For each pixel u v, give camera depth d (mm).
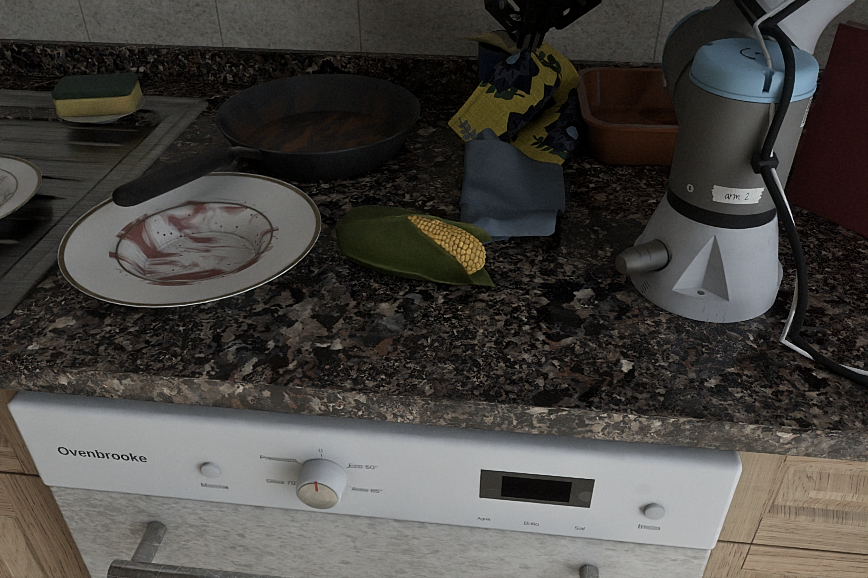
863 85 691
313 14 1024
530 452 578
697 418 539
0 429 699
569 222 762
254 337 614
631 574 658
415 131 945
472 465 593
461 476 603
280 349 602
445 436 587
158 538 684
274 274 623
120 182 827
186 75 1076
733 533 651
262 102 952
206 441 614
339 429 594
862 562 654
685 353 597
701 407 548
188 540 707
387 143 825
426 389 564
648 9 970
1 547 807
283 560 708
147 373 579
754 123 545
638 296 659
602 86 976
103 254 659
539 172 789
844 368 571
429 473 605
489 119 867
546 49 911
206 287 616
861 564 655
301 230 685
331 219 768
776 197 541
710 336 614
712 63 548
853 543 641
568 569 664
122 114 950
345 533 672
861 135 708
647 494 589
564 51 1014
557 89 933
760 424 535
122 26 1066
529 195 768
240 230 729
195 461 631
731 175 572
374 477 616
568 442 582
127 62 1075
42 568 833
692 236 610
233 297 659
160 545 717
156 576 647
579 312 641
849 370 569
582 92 904
